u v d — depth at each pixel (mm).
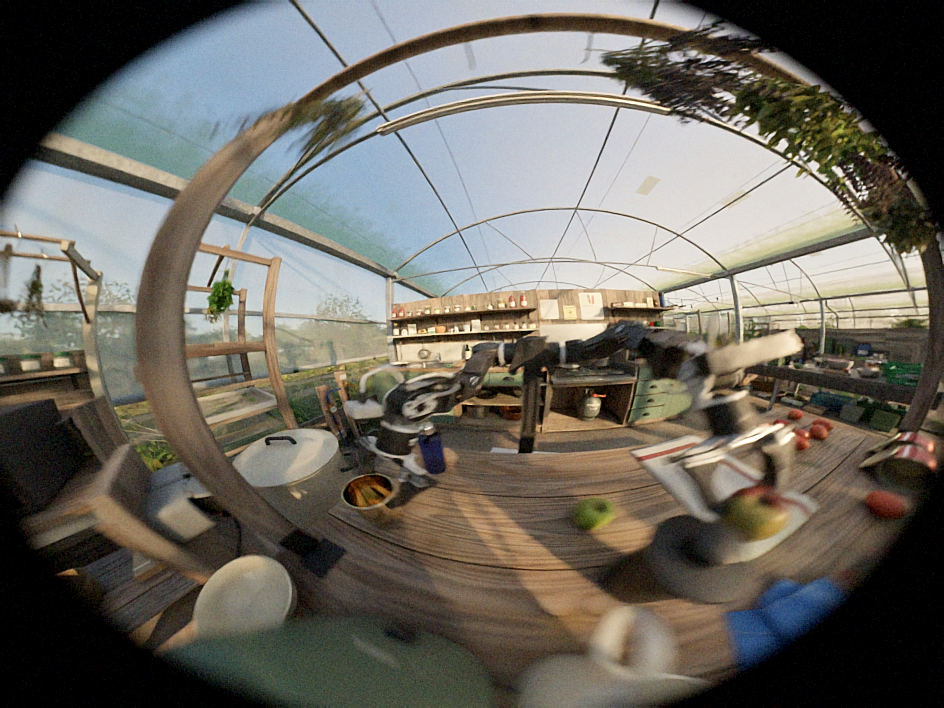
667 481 137
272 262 449
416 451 388
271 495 174
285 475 224
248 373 674
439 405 288
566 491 207
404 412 204
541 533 124
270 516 61
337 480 335
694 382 107
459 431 1710
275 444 314
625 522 98
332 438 449
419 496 226
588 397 1576
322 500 257
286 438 332
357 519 148
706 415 85
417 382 267
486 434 1616
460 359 2227
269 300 482
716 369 63
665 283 2460
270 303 489
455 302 2157
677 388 1088
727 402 66
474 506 201
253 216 483
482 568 73
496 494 229
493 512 183
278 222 683
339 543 90
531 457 337
